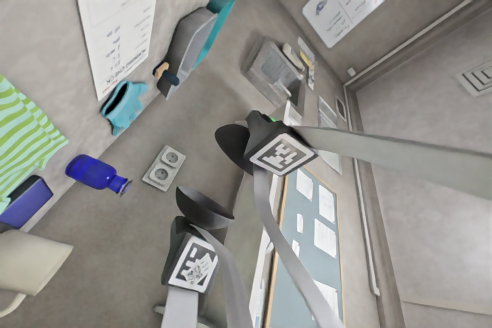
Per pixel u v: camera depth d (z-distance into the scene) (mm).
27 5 135
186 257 71
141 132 586
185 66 664
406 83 1944
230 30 1159
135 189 519
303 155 66
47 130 227
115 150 522
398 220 1359
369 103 2219
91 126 340
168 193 572
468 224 1075
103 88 292
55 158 294
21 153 205
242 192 710
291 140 60
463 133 1323
